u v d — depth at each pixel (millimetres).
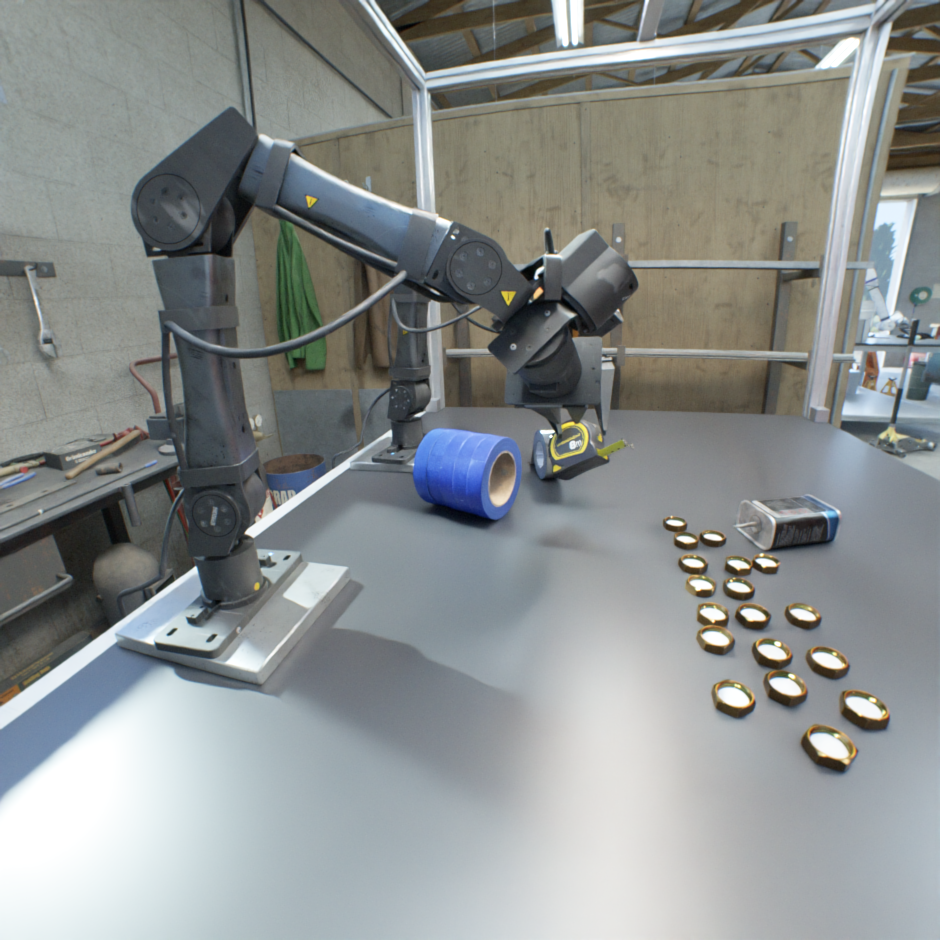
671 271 2015
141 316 1835
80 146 1496
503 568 573
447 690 389
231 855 254
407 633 463
